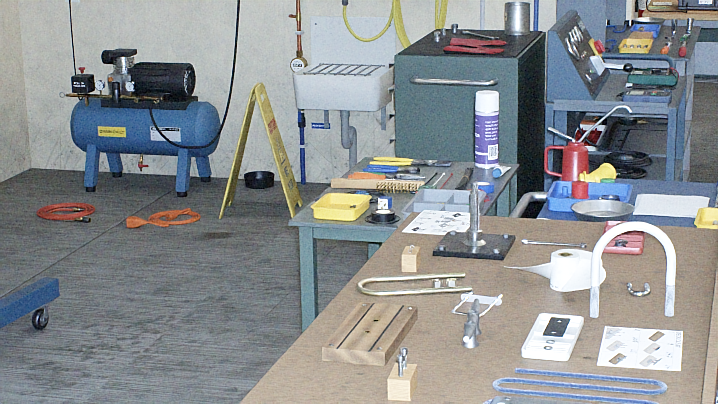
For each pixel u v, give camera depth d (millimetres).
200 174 7325
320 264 5922
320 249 6133
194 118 6991
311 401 2216
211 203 6919
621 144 6110
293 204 6655
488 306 2637
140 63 7120
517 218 3221
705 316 2563
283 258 6014
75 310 5409
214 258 6032
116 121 7093
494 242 2998
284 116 7241
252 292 5581
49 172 7609
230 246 6201
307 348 2441
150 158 7506
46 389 4648
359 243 6211
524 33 5601
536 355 2369
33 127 7647
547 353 2363
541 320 2526
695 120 8628
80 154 7612
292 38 7123
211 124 7037
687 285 2736
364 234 3401
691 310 2596
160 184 7308
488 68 5119
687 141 6271
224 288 5636
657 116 5763
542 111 5738
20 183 7382
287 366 2361
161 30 7303
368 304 2587
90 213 6755
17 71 7517
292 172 6818
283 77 7189
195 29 7251
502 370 2327
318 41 7078
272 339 5064
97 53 7434
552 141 5088
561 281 2709
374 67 7027
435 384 2274
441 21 6786
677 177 5328
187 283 5706
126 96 7063
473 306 2520
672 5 6883
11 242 6322
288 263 5944
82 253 6138
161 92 7094
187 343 5040
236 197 7023
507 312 2603
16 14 7476
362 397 2228
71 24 7389
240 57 7224
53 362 4883
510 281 2779
